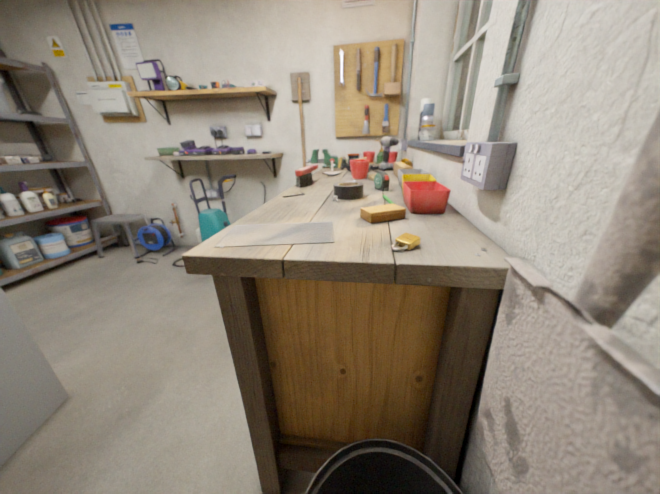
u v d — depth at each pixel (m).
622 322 0.275
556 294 0.232
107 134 2.599
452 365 0.561
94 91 2.341
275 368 0.729
